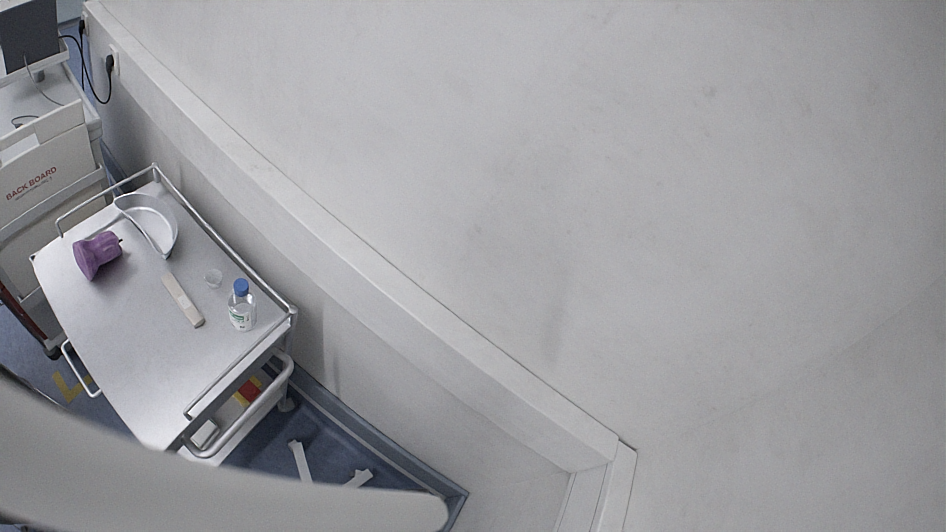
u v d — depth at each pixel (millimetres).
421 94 447
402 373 852
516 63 376
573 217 449
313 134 566
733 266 380
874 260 274
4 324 778
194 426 613
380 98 476
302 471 1153
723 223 362
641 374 534
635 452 628
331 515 80
